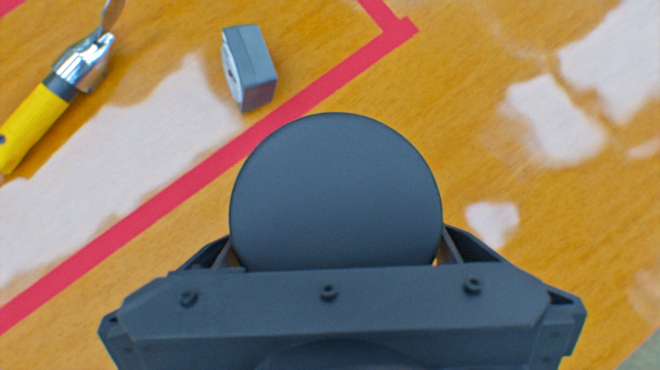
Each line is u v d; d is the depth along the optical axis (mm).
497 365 143
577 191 607
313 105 624
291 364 132
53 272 579
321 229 184
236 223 185
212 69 632
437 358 141
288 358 134
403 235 183
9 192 597
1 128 572
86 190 599
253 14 649
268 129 617
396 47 642
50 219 592
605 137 621
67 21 643
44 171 603
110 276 579
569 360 567
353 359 130
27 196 597
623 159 616
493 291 125
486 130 621
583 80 636
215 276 136
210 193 601
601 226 599
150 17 646
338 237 184
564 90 633
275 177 182
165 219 594
